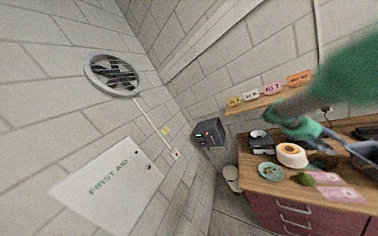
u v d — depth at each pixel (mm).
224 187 1438
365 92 83
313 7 450
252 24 586
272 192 534
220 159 1495
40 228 342
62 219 387
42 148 397
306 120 331
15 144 348
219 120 1081
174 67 980
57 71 492
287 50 575
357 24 413
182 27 777
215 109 1053
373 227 356
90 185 396
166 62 1023
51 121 436
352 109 566
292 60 588
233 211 1136
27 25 442
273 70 657
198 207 1082
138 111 816
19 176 338
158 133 900
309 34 502
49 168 397
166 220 747
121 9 930
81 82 563
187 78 1010
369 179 383
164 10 768
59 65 504
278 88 612
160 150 886
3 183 310
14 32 406
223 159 1460
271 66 651
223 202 1274
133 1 838
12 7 414
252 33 608
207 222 1133
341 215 401
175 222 803
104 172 443
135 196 515
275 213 639
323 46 500
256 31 595
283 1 484
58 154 428
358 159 407
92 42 666
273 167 639
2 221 289
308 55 544
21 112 377
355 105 112
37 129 399
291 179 537
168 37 872
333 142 573
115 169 479
